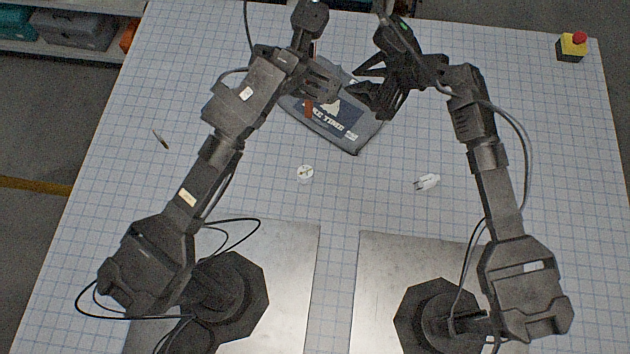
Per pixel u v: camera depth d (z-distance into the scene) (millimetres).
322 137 1132
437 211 1046
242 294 867
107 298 953
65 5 1961
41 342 913
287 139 1129
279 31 1286
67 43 2155
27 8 2108
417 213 1044
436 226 1030
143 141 1124
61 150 2087
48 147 2094
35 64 2311
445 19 2463
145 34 1279
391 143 1126
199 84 1202
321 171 1090
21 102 2205
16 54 2299
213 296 766
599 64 1243
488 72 1227
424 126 1149
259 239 999
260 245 993
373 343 905
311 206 1050
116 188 1067
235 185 1072
